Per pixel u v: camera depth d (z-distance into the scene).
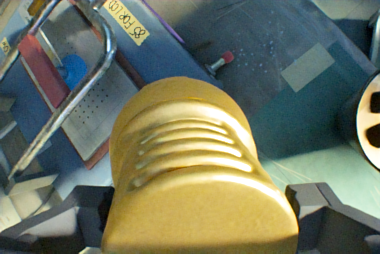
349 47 0.303
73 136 0.352
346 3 0.945
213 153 0.079
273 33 0.336
